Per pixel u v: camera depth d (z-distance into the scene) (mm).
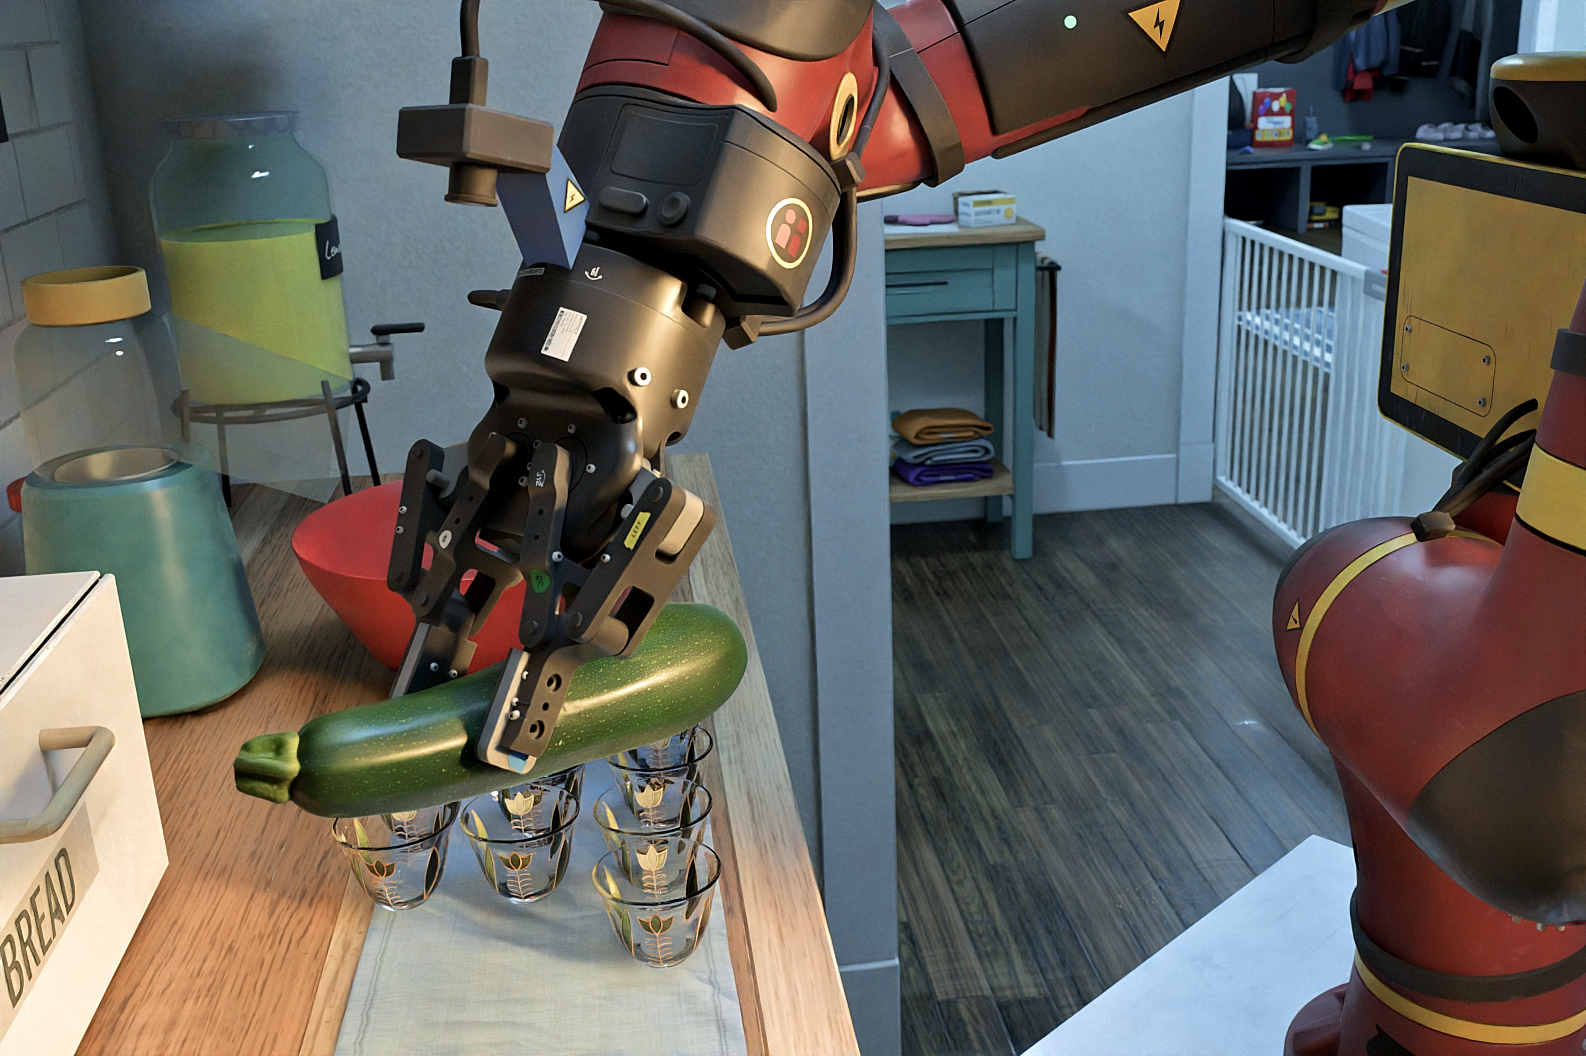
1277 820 2731
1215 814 2760
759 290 543
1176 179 4151
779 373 1832
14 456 1344
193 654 1104
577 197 521
